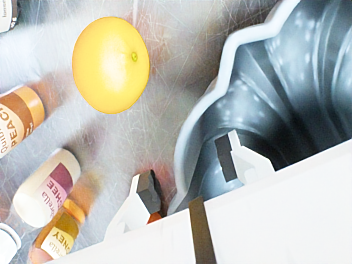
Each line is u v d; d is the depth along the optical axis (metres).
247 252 0.068
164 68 0.206
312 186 0.072
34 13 0.205
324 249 0.058
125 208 0.125
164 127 0.231
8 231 0.186
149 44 0.199
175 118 0.225
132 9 0.189
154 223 0.096
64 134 0.258
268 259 0.064
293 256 0.061
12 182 0.288
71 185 0.253
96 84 0.150
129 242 0.094
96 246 0.103
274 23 0.089
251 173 0.099
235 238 0.073
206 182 0.220
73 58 0.156
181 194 0.136
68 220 0.278
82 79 0.152
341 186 0.067
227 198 0.086
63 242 0.262
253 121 0.204
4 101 0.204
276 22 0.089
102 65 0.145
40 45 0.217
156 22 0.190
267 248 0.066
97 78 0.148
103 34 0.146
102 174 0.273
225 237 0.075
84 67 0.148
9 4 0.176
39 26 0.209
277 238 0.067
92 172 0.275
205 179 0.216
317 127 0.161
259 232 0.071
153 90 0.217
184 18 0.185
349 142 0.077
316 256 0.058
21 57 0.226
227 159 0.121
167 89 0.214
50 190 0.221
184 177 0.134
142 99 0.223
